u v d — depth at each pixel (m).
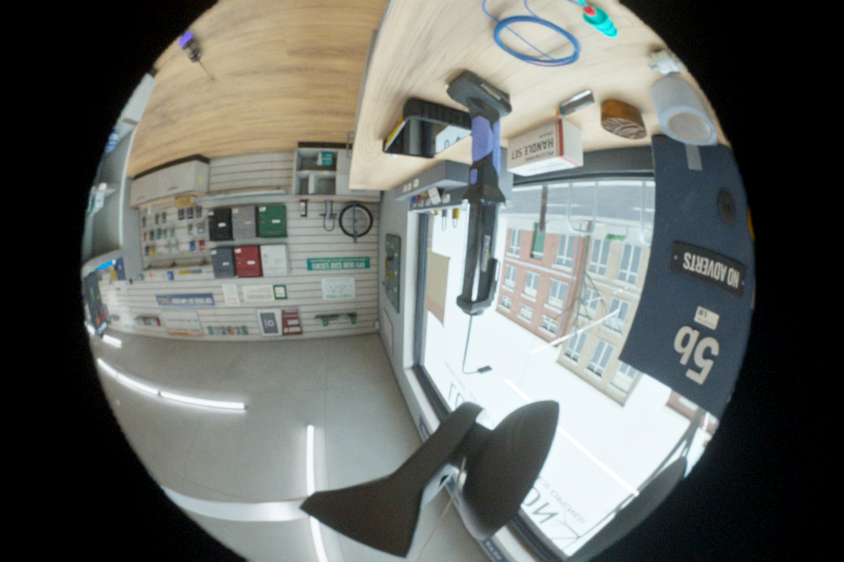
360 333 2.799
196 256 1.750
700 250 0.130
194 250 1.697
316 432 1.251
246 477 0.680
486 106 0.224
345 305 2.627
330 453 1.098
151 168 0.986
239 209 1.772
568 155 0.275
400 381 1.841
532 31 0.101
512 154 0.396
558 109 0.230
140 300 1.362
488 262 0.286
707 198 0.101
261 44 0.406
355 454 1.129
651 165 0.218
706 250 0.119
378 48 0.156
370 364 2.188
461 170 0.622
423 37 0.139
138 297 1.336
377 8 0.375
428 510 0.758
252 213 1.843
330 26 0.437
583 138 0.301
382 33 0.132
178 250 1.612
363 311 2.737
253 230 1.890
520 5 0.071
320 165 1.892
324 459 1.039
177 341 1.726
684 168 0.132
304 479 0.845
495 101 0.219
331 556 0.343
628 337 0.262
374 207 2.456
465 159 0.586
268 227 1.949
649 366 0.211
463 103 0.241
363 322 2.775
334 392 1.712
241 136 1.293
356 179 0.945
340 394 1.699
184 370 1.341
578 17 0.055
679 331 0.165
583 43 0.087
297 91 0.885
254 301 2.175
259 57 0.488
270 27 0.325
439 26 0.121
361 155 0.580
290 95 0.909
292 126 1.353
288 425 1.246
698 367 0.111
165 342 1.583
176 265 1.634
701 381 0.093
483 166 0.245
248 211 1.819
